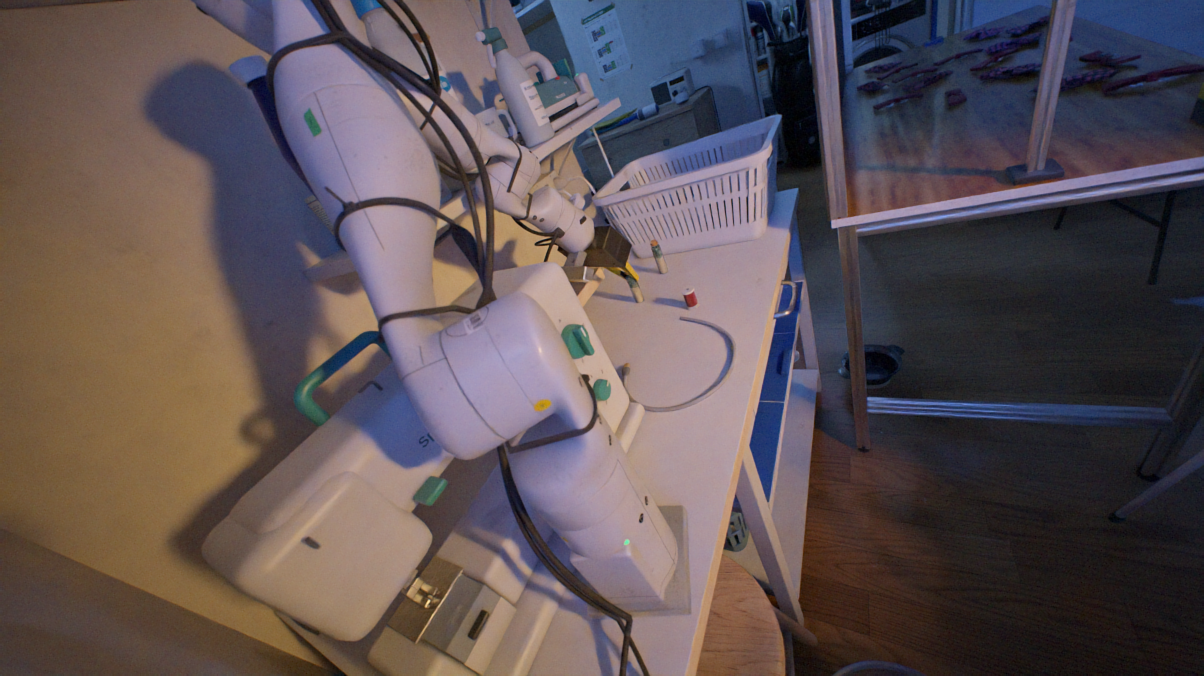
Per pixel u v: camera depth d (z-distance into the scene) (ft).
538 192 2.177
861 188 2.895
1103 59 2.960
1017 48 3.927
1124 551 2.805
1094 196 2.133
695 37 6.711
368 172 0.886
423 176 0.982
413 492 1.144
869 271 6.224
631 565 1.174
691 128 6.511
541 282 1.498
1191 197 4.986
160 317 1.745
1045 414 3.025
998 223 5.961
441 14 2.984
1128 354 3.819
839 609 3.150
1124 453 3.237
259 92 1.576
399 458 1.113
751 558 3.293
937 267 5.723
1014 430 3.678
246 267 1.993
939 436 3.889
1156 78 2.498
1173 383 3.490
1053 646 2.592
